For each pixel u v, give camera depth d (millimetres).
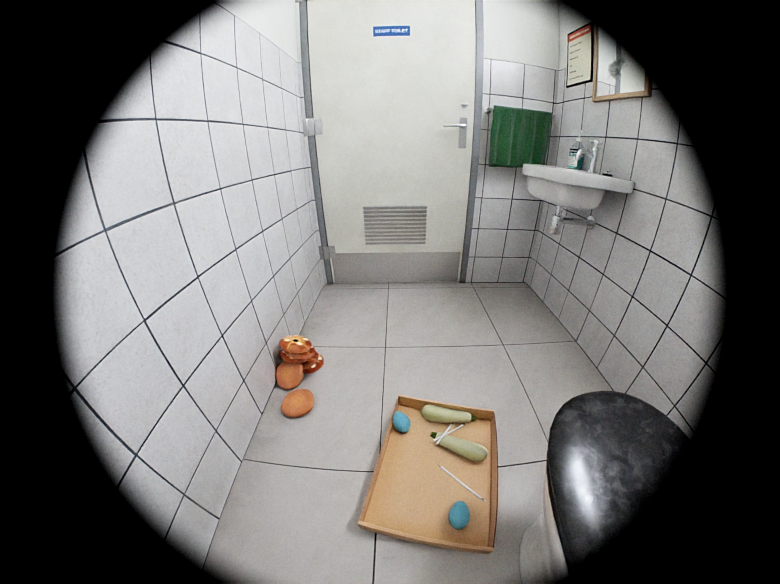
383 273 1802
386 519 608
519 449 772
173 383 506
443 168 1448
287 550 520
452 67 1166
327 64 1166
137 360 411
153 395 441
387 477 719
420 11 1012
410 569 490
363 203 1563
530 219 1580
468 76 1186
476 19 1014
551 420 854
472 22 1028
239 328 806
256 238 918
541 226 1564
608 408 416
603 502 271
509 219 1588
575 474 322
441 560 506
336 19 1037
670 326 660
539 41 1043
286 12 907
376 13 1023
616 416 397
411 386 1043
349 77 1205
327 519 607
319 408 952
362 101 1271
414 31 1073
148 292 451
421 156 1418
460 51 1118
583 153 925
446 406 900
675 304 641
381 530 547
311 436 846
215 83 583
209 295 660
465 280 1813
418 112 1297
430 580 462
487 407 935
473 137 1349
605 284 1011
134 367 402
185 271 565
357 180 1493
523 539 505
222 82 613
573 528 254
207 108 576
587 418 407
